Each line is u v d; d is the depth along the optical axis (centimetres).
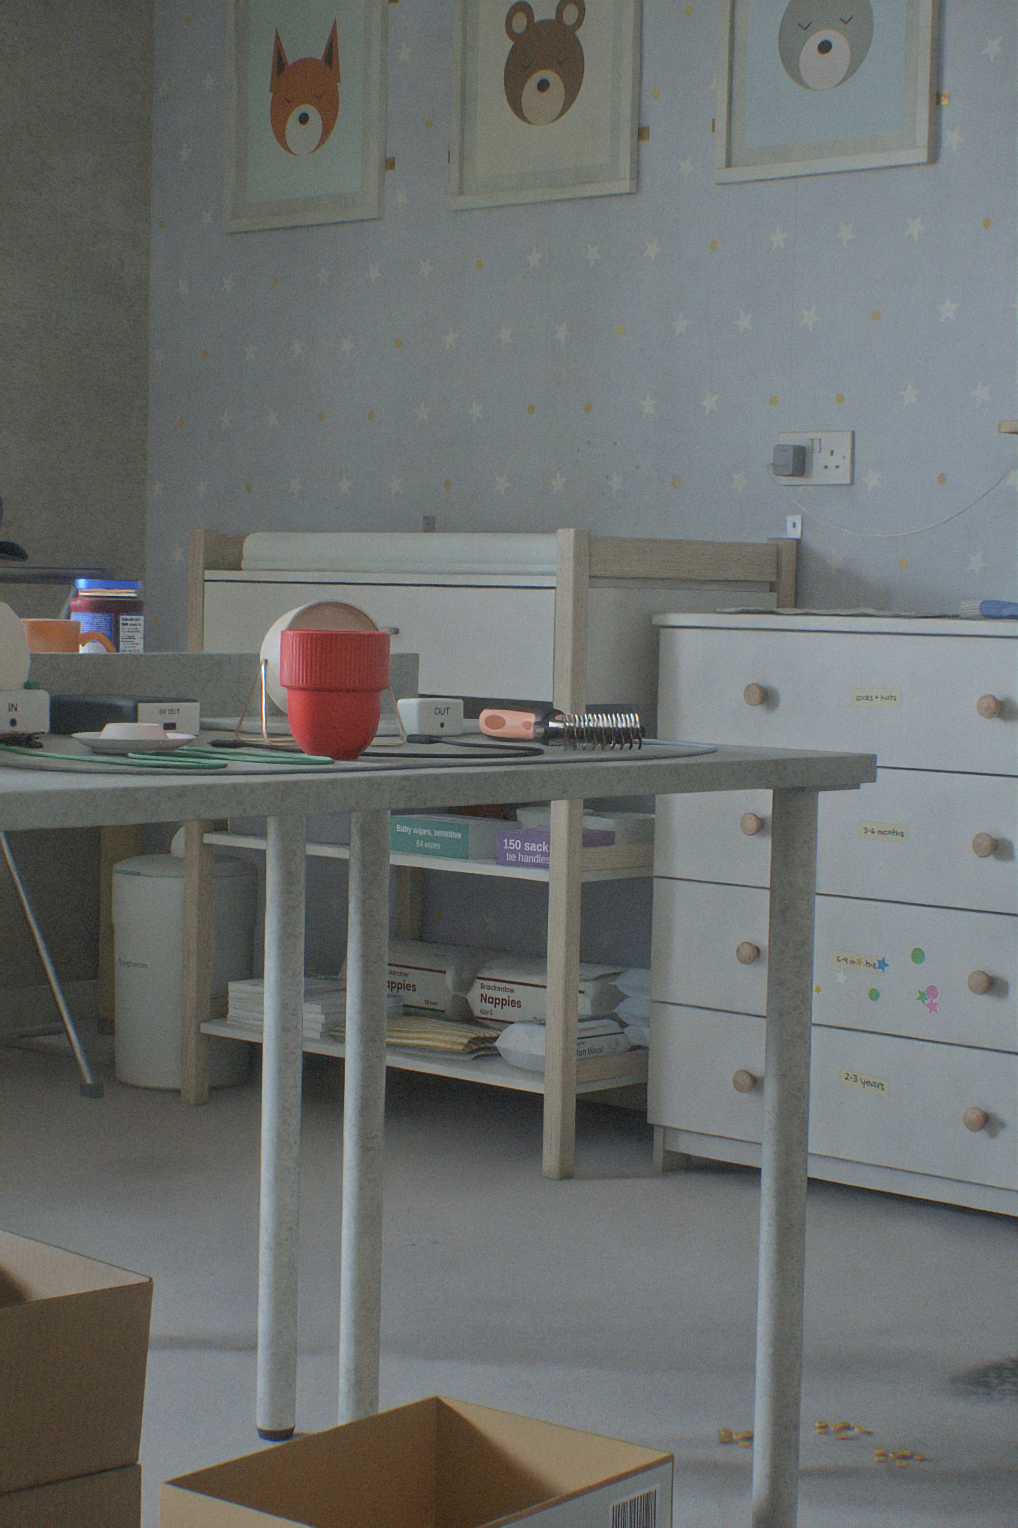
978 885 394.4
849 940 409.3
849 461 456.0
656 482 483.8
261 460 549.6
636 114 483.6
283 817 290.2
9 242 544.6
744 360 470.6
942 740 397.7
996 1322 349.9
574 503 496.3
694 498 478.4
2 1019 552.3
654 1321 346.6
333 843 465.9
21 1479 203.3
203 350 559.8
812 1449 295.7
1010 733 390.2
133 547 571.3
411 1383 317.0
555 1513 236.1
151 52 567.4
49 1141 450.0
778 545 460.6
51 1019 561.1
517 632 431.0
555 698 426.0
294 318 542.3
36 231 549.1
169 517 568.1
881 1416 308.3
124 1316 207.0
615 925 492.9
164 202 566.3
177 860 501.8
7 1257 224.4
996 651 391.3
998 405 438.1
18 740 229.9
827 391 459.5
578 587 423.8
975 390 440.8
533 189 497.7
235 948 500.8
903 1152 404.1
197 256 560.2
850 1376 324.0
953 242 442.7
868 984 407.3
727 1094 425.1
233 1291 356.6
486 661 435.4
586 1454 255.0
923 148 443.2
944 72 442.9
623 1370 324.3
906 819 402.1
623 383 488.1
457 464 514.8
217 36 554.5
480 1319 345.7
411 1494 263.4
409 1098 495.7
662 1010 433.0
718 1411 308.8
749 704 416.8
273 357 546.5
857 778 246.7
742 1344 336.8
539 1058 439.4
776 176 462.4
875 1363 329.8
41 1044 534.7
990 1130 394.2
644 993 458.2
